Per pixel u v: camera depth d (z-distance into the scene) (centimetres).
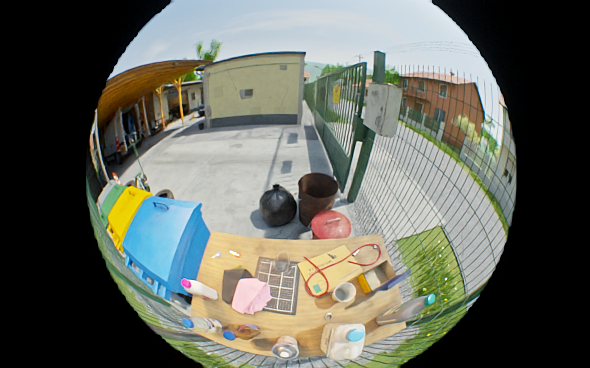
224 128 470.9
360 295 37.9
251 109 462.5
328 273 47.3
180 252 35.9
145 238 30.1
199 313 23.0
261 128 456.7
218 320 23.8
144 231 32.5
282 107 465.8
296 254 55.1
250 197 191.5
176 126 618.8
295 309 34.3
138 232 29.9
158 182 192.9
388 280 37.6
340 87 189.7
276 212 141.9
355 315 30.5
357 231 152.2
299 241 60.7
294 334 25.0
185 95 995.0
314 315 32.3
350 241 60.7
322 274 46.9
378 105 91.2
